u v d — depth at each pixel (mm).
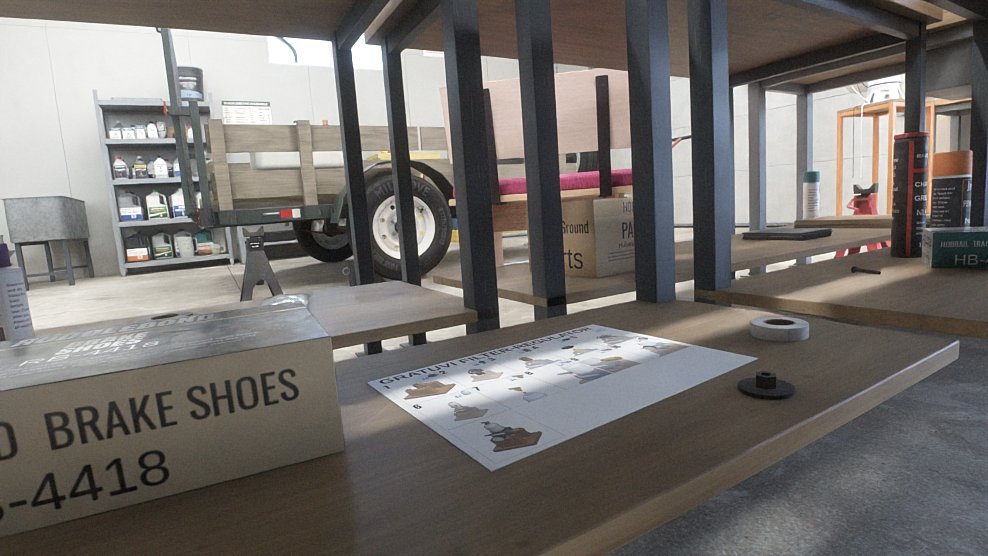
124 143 4606
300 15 1091
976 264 763
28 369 269
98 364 270
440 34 1281
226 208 2479
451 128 721
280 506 254
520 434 317
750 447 279
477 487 260
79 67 4724
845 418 331
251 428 285
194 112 2372
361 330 652
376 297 917
